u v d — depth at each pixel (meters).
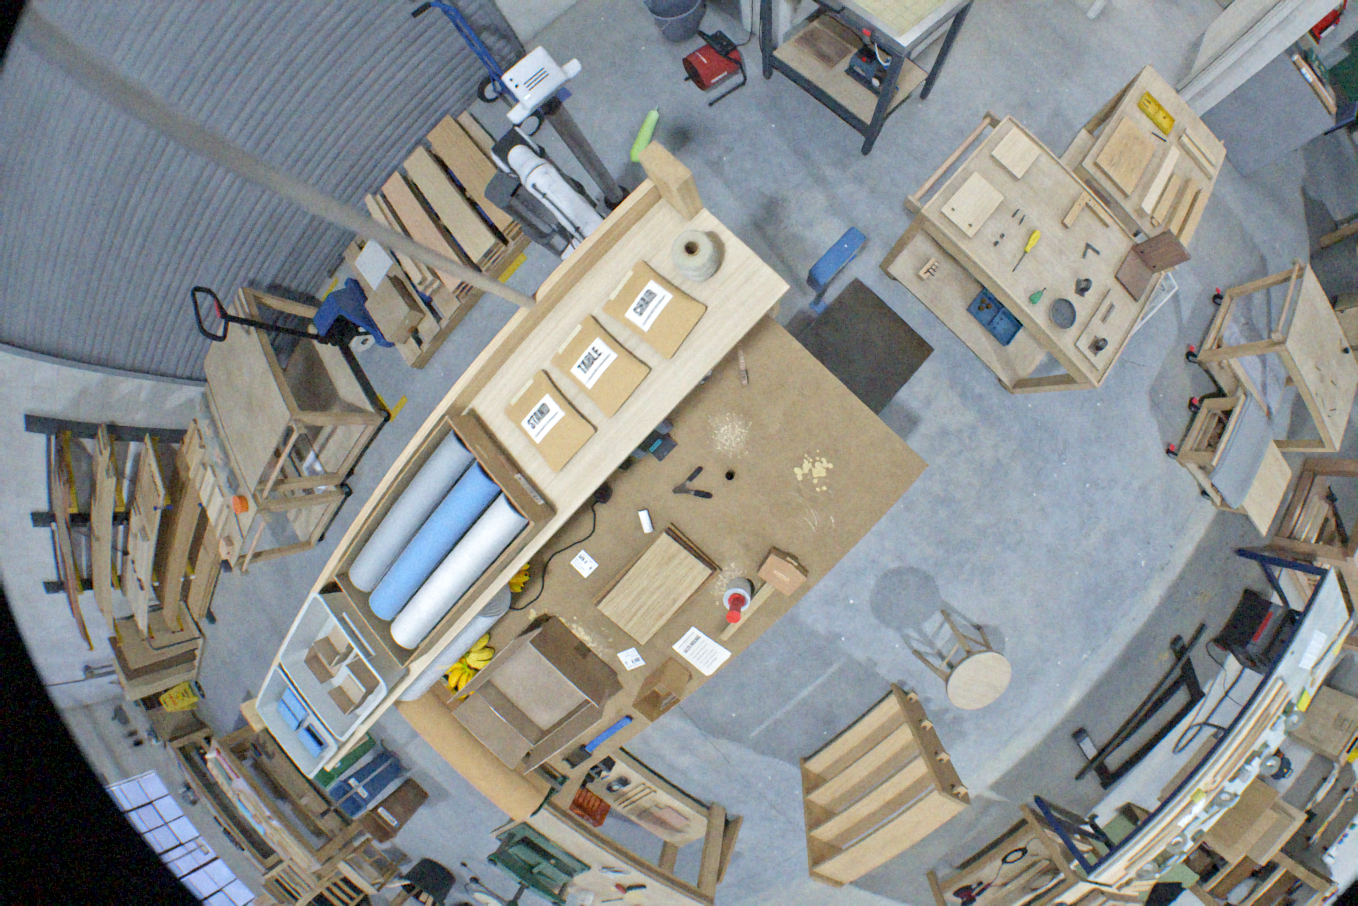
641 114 2.586
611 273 0.850
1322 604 1.220
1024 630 2.115
